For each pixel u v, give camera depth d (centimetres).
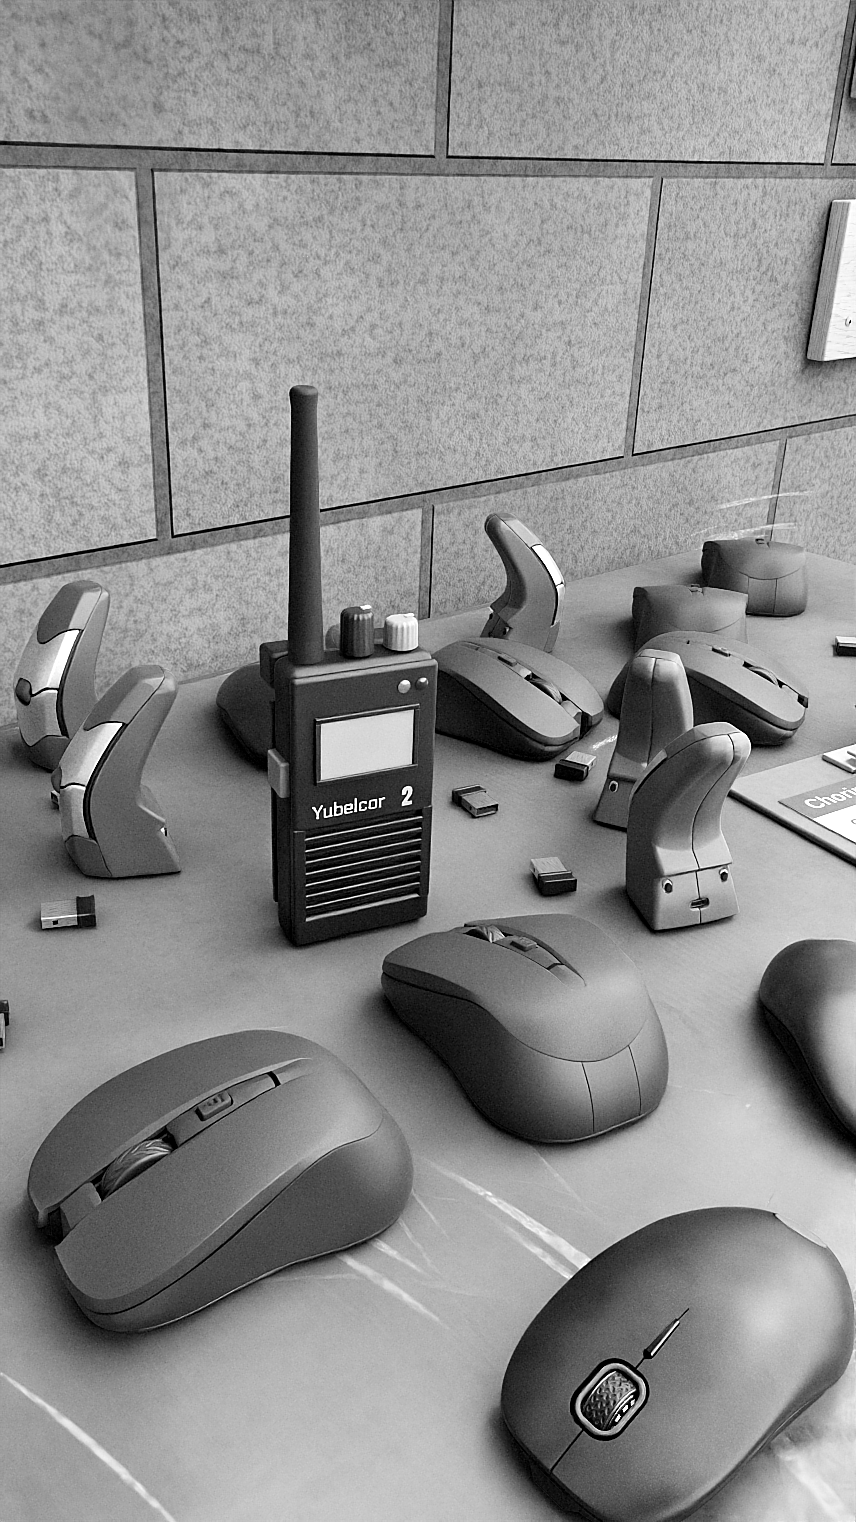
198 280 70.4
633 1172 39.1
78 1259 33.1
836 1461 30.9
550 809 60.1
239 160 69.6
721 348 101.4
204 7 65.6
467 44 76.5
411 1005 43.8
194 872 53.9
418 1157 39.3
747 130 94.7
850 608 88.1
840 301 106.0
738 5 89.7
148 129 65.8
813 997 43.1
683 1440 29.1
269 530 79.3
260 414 75.9
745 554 86.4
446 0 74.5
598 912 52.2
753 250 99.8
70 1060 42.8
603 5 82.1
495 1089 40.0
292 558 43.5
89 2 62.0
